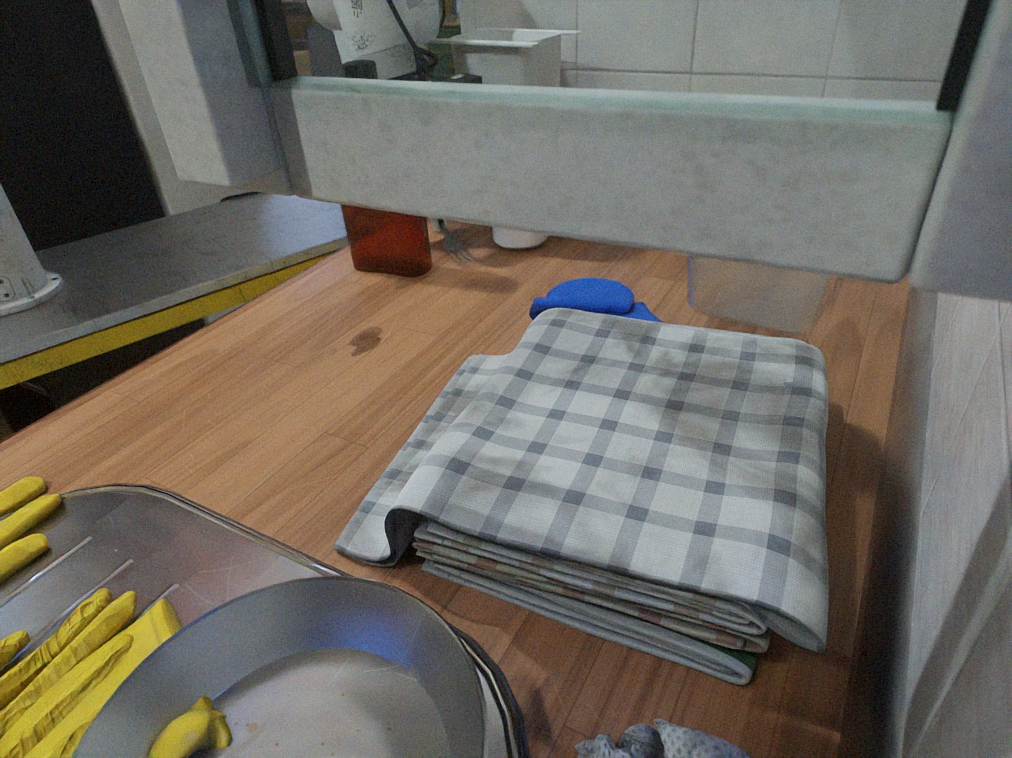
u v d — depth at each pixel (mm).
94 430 530
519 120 232
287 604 338
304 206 1134
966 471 284
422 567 393
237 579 393
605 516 345
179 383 579
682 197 219
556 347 481
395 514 369
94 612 371
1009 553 200
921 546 338
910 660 294
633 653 341
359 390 554
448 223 857
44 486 472
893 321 593
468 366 564
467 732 285
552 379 451
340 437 503
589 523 342
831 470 442
